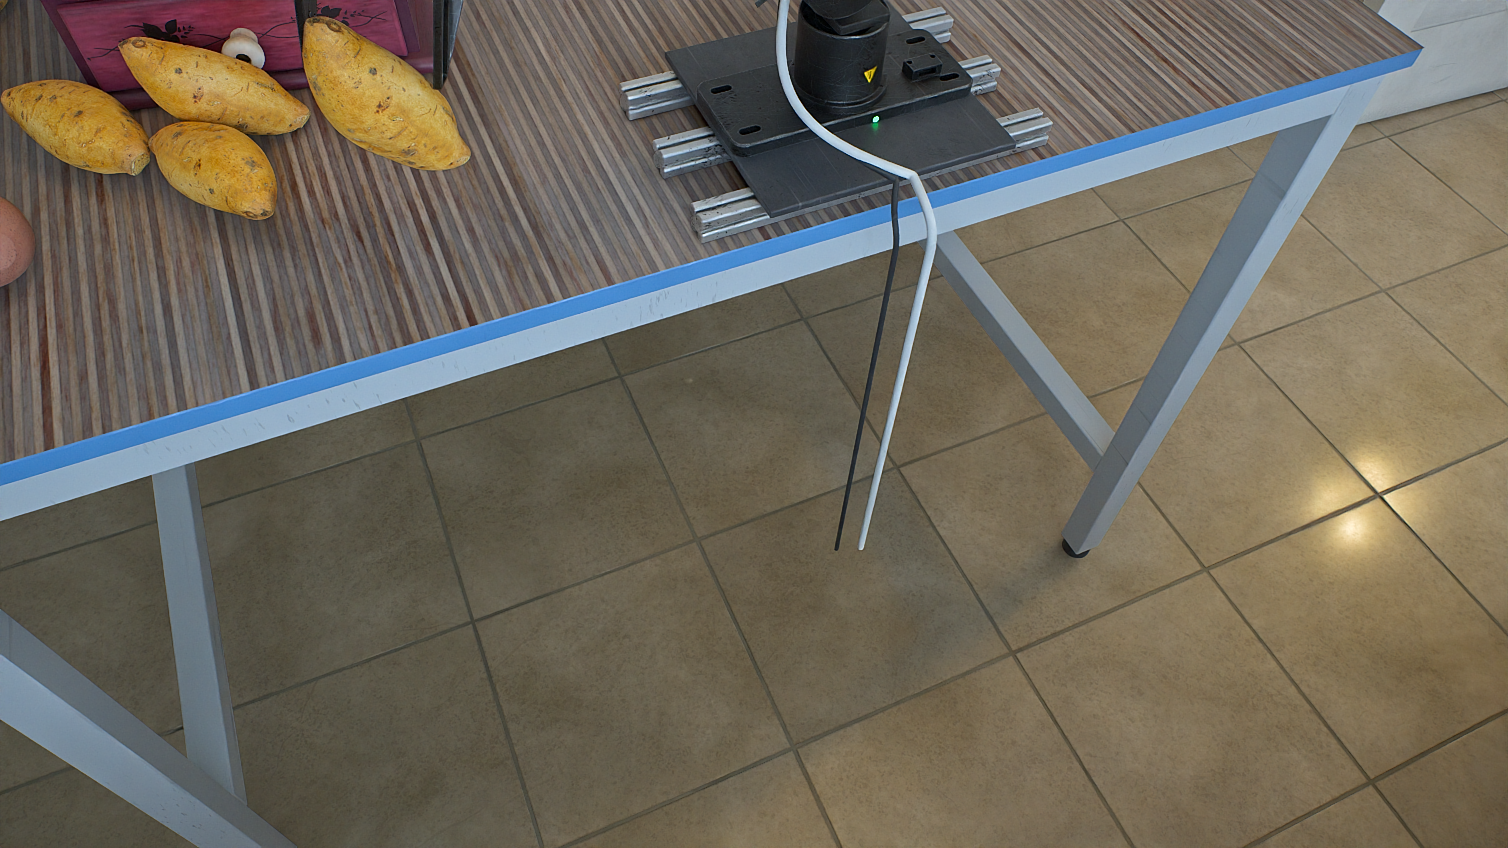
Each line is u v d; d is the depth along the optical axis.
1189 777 1.322
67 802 1.264
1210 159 2.061
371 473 1.561
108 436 0.575
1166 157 0.816
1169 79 0.797
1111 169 0.798
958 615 1.449
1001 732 1.350
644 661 1.394
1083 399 1.405
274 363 0.605
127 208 0.679
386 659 1.386
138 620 1.409
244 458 1.571
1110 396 1.691
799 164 0.685
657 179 0.711
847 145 0.650
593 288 0.648
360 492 1.541
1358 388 1.717
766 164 0.684
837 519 1.536
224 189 0.641
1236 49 0.824
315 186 0.697
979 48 0.815
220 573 1.455
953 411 1.664
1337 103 0.861
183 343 0.612
